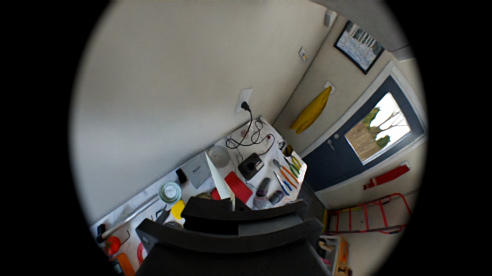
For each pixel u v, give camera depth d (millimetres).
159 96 129
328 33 554
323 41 637
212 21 108
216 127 386
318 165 1286
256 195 389
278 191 400
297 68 640
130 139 109
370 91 463
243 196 362
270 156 554
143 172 176
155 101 127
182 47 108
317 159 1273
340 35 469
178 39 93
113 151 79
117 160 91
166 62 103
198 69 164
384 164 445
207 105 263
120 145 91
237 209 73
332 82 771
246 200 354
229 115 403
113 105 59
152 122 143
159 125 164
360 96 569
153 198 198
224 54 183
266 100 623
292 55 420
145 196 197
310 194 1444
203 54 148
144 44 59
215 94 259
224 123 416
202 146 393
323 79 838
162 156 222
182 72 140
